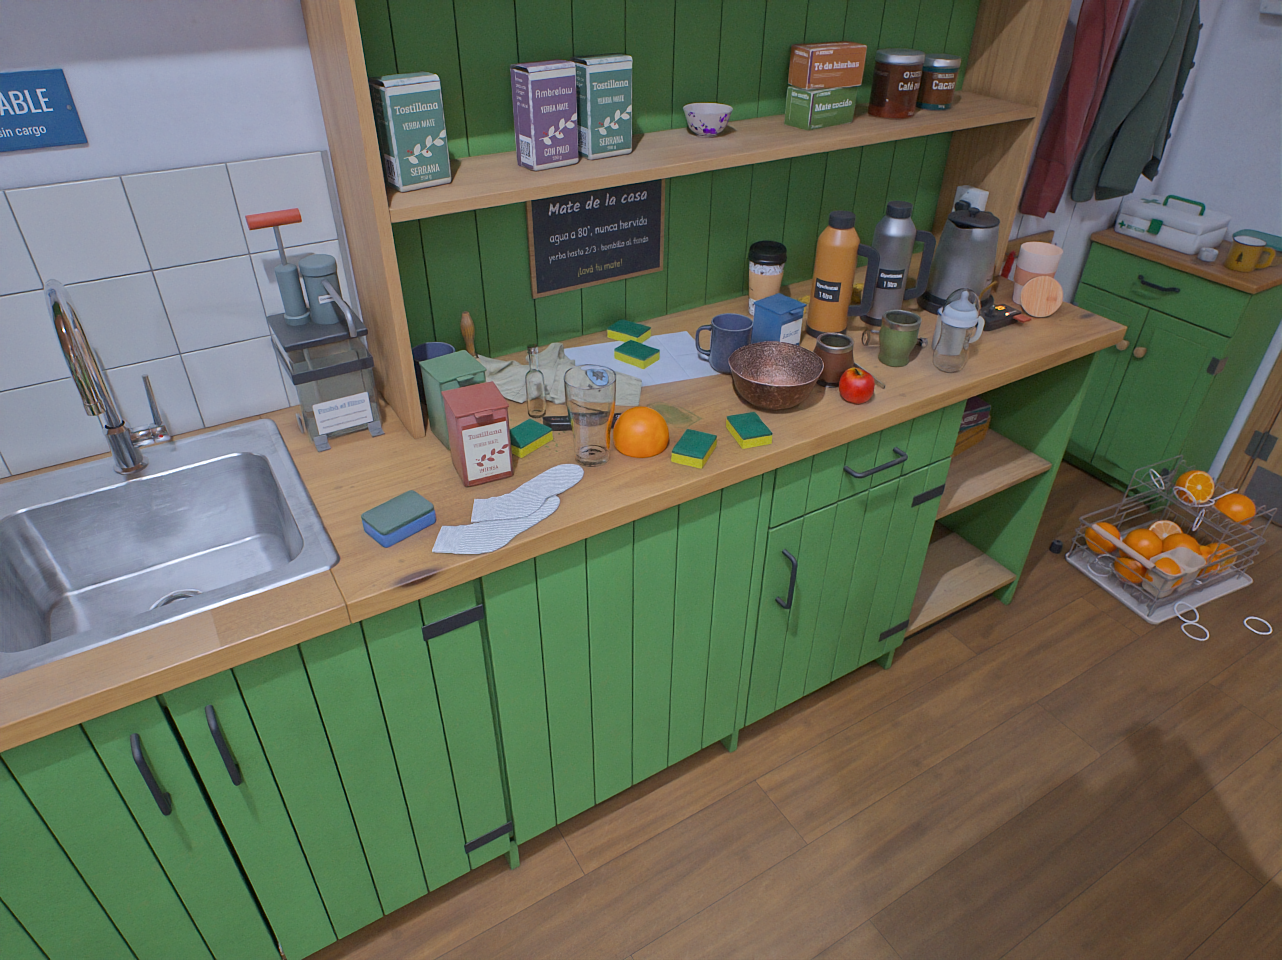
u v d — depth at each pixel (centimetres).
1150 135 232.7
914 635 236.6
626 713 169.5
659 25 160.2
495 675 143.4
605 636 153.7
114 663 107.5
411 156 133.4
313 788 134.0
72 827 114.0
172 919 132.2
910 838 186.4
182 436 151.5
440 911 172.1
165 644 110.2
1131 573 245.3
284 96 134.9
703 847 184.1
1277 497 276.3
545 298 177.0
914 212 222.9
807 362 164.7
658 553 149.9
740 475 147.5
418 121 131.6
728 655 178.6
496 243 165.0
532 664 147.0
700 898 174.8
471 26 142.9
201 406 151.3
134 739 110.9
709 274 196.9
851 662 209.6
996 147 206.4
